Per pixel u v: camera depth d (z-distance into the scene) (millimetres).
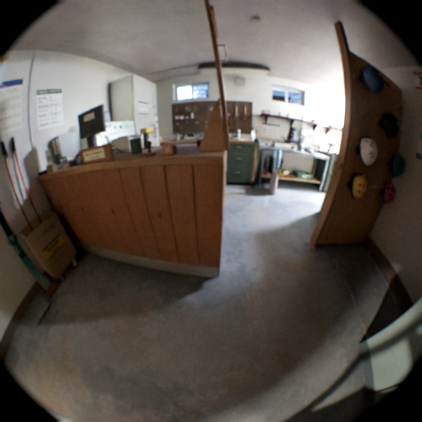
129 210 858
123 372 450
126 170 716
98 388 286
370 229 1197
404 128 484
